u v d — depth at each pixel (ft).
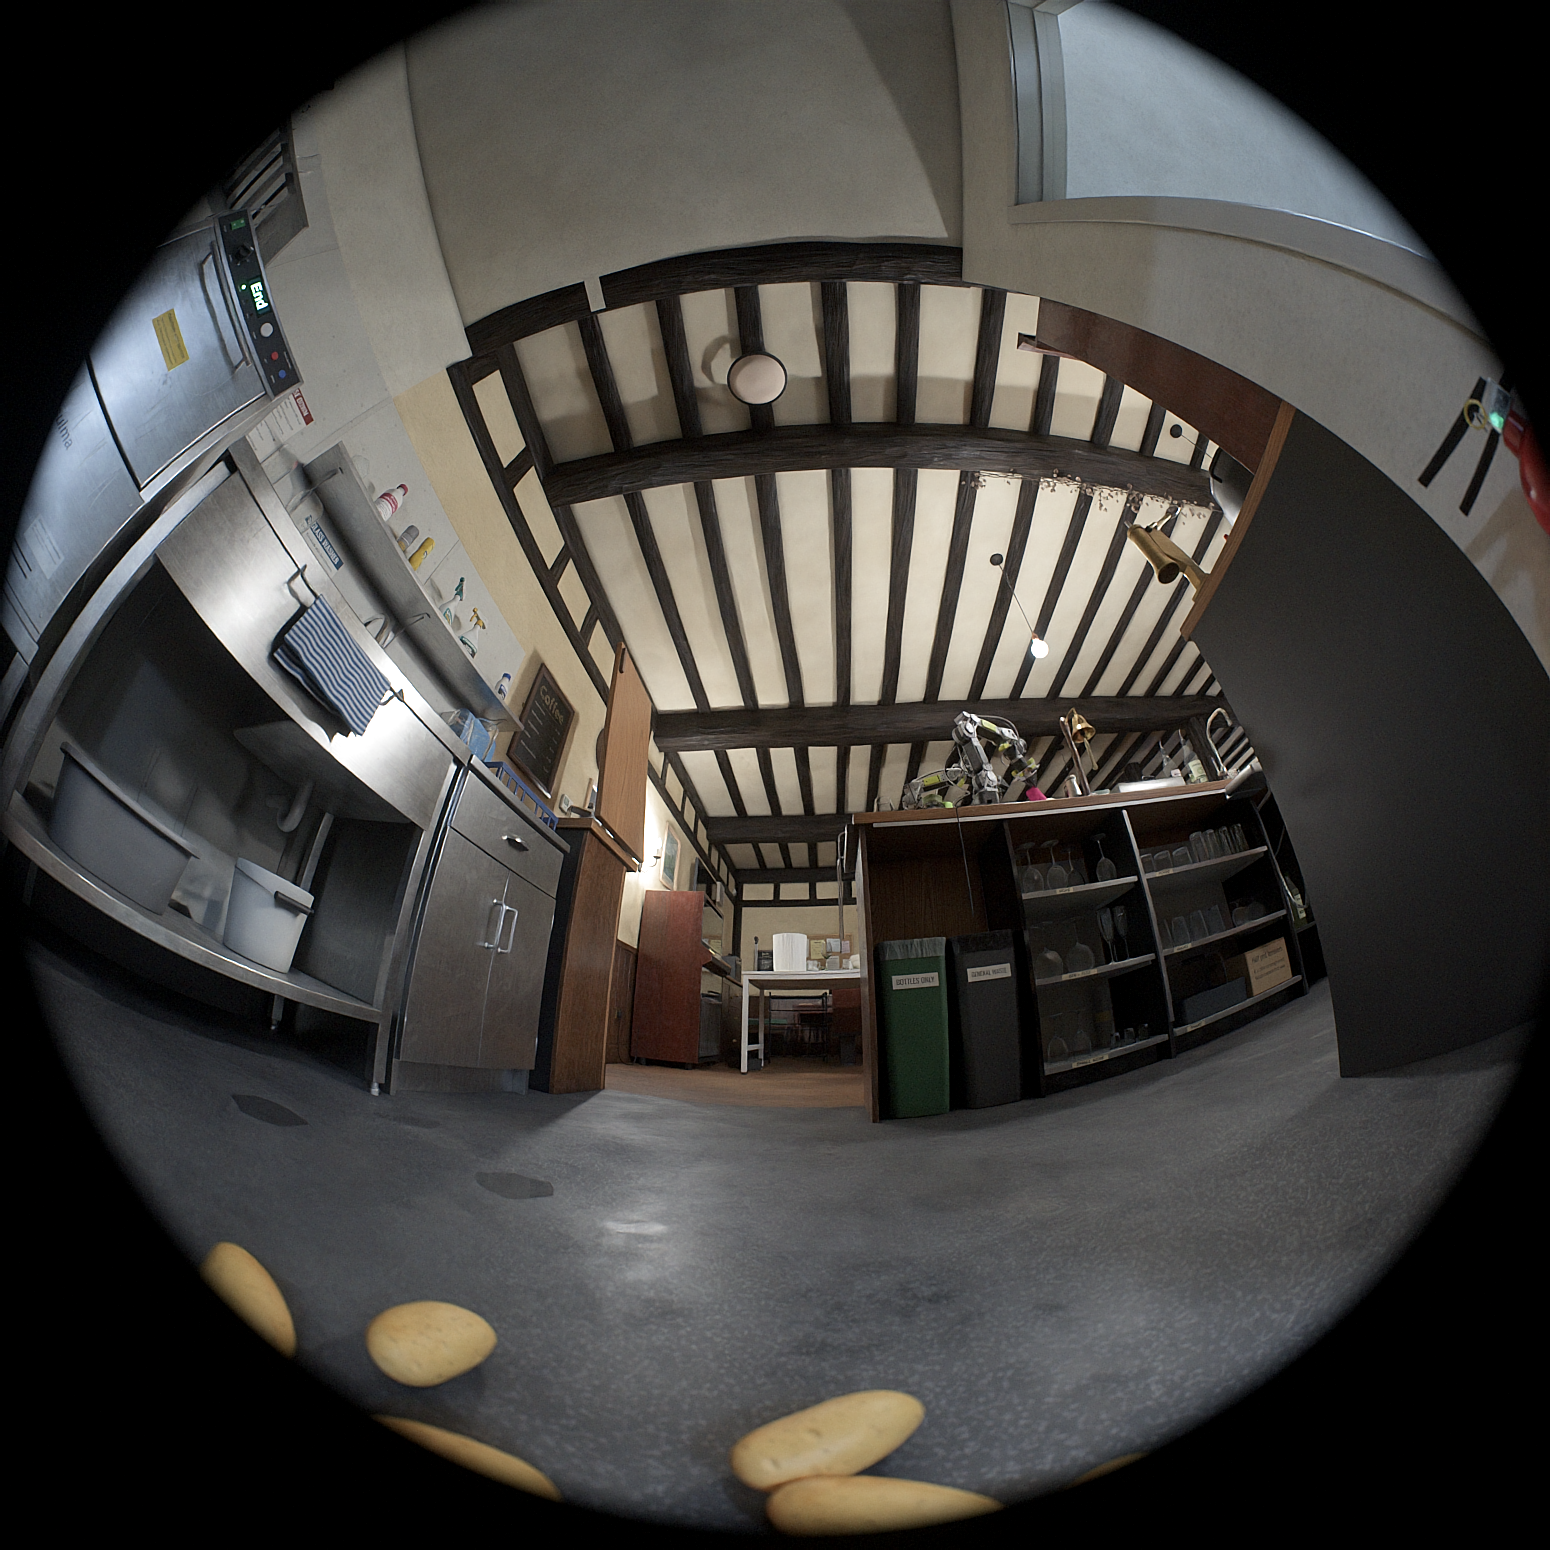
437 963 2.854
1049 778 17.797
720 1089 6.400
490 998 3.400
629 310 5.515
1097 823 5.894
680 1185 1.853
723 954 20.686
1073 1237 0.873
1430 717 0.799
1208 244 0.915
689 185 3.215
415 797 2.908
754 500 8.801
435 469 4.678
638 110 2.080
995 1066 3.969
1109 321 2.550
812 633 11.793
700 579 10.396
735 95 2.052
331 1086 1.564
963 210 3.381
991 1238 1.050
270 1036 1.744
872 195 3.379
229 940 1.410
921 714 13.616
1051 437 7.092
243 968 1.204
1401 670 0.966
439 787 3.196
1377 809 1.134
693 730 13.910
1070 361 5.903
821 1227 1.369
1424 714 0.836
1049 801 5.512
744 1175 2.135
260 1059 1.250
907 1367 0.402
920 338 6.021
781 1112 4.488
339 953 2.584
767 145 2.767
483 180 2.410
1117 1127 1.987
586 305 4.525
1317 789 1.584
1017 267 2.931
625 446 7.568
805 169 3.088
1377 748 1.151
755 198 3.453
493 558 6.321
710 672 12.935
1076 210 1.681
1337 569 1.294
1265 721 2.024
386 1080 2.037
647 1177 1.913
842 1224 1.392
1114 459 6.766
